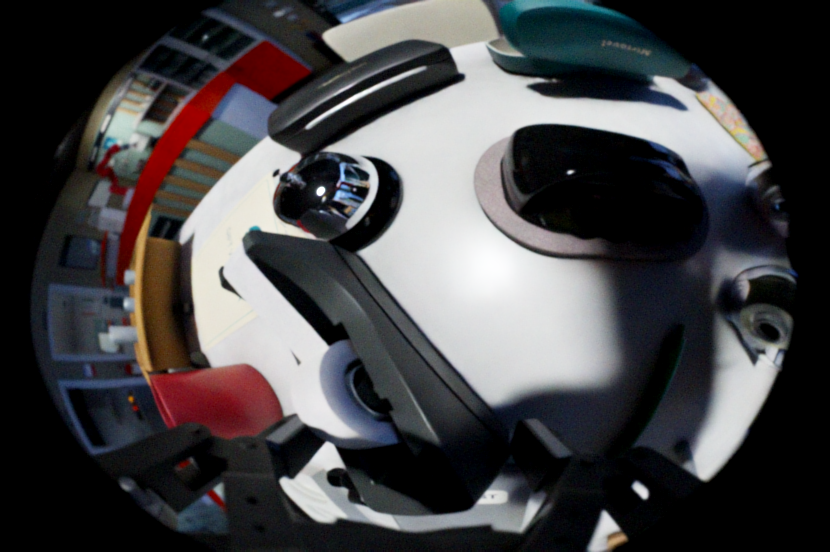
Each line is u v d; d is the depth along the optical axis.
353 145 0.153
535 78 0.103
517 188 0.081
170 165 0.680
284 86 1.495
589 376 0.087
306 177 0.107
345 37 0.266
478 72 0.120
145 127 1.046
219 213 0.227
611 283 0.088
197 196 1.040
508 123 0.112
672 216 0.061
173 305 0.236
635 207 0.070
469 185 0.119
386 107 0.143
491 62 0.116
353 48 0.312
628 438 0.063
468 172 0.119
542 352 0.098
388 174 0.129
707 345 0.055
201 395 0.107
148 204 0.813
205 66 0.772
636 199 0.069
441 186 0.125
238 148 0.858
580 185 0.079
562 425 0.087
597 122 0.088
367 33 0.265
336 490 0.129
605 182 0.072
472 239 0.116
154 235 1.112
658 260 0.075
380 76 0.107
